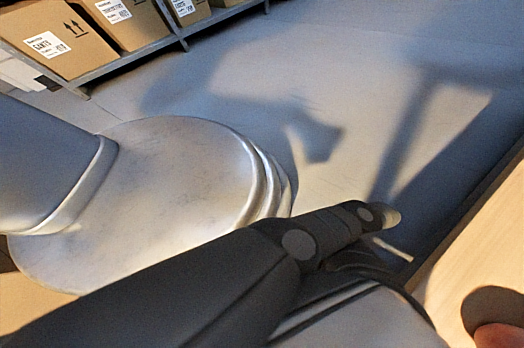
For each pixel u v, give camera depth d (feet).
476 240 0.851
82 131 1.082
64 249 0.920
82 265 0.863
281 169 1.538
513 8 3.018
